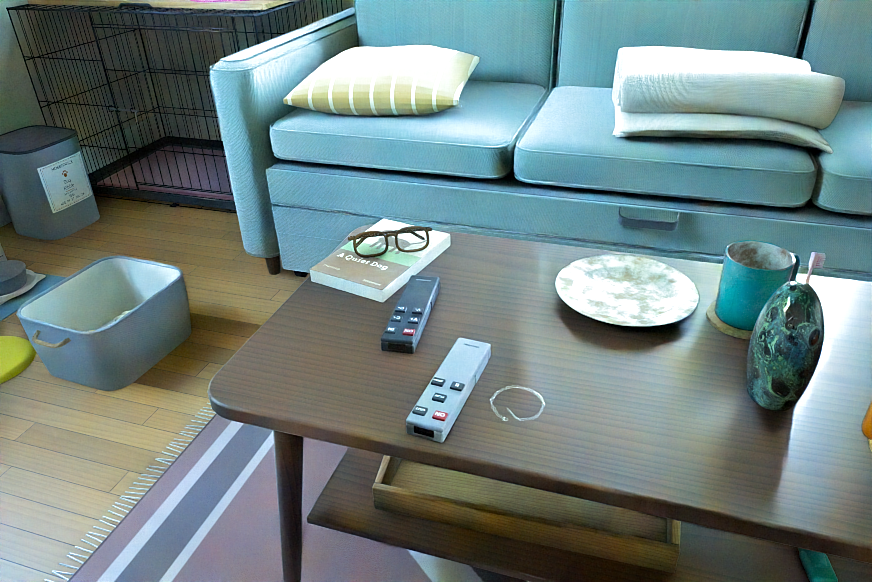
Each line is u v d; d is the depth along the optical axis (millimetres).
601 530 884
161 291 1536
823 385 798
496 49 1913
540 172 1469
